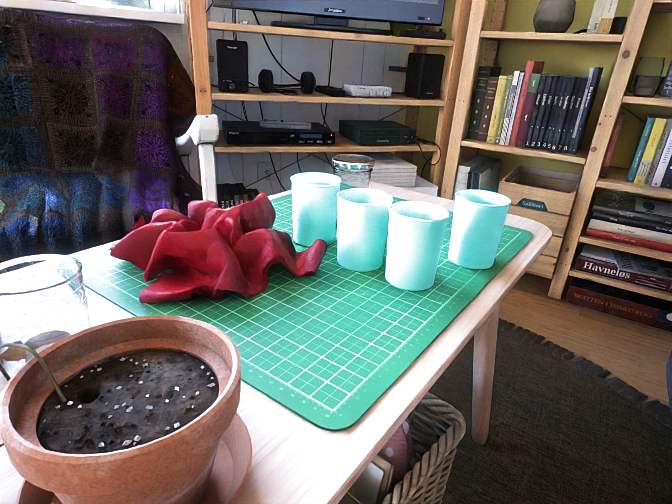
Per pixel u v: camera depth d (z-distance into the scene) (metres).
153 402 0.271
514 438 1.029
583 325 1.496
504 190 1.599
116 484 0.219
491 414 1.092
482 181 1.677
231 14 1.632
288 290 0.565
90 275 0.570
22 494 0.279
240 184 1.649
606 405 1.150
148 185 1.225
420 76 1.585
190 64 1.587
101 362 0.304
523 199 1.591
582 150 1.597
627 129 1.653
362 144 1.626
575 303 1.618
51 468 0.212
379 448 0.363
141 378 0.288
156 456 0.221
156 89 1.333
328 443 0.355
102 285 0.550
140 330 0.318
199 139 0.963
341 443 0.356
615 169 1.645
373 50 1.897
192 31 1.300
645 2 1.279
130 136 1.303
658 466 0.989
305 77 1.501
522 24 1.713
